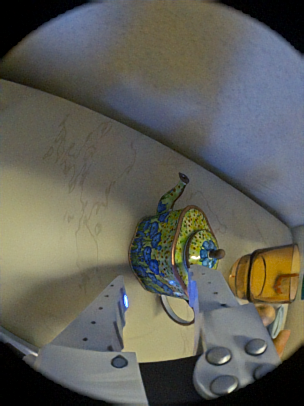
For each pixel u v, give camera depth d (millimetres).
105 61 123
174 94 157
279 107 141
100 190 150
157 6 71
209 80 135
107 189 154
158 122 198
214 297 69
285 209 403
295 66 88
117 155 167
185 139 221
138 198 170
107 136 164
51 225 119
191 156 254
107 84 149
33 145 120
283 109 141
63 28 82
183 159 221
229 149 227
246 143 208
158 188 187
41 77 130
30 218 110
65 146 137
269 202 373
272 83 117
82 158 145
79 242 130
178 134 214
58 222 123
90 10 70
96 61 122
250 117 167
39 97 127
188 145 232
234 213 269
